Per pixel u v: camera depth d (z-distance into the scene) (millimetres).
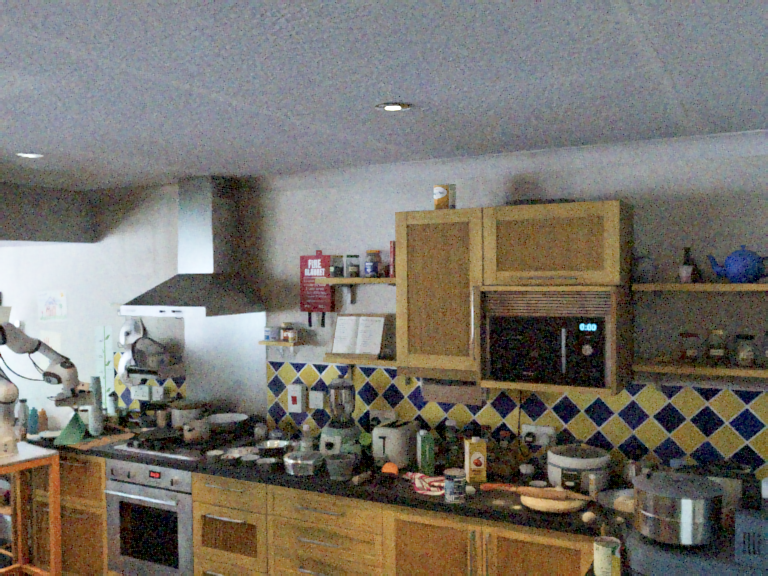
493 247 3009
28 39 1605
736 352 2885
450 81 1999
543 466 3262
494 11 1462
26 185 4199
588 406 3160
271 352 3978
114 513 3727
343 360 3559
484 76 1952
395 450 3276
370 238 3663
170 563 3550
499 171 3322
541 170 3231
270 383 3976
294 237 3884
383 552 2978
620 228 2786
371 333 3561
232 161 3391
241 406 4074
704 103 2299
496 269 3006
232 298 3787
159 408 4049
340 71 1888
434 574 2876
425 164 3451
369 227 3664
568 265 2868
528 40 1649
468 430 3430
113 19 1485
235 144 2943
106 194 4508
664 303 3008
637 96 2196
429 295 3158
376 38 1624
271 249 3959
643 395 3049
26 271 4947
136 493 3647
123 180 4035
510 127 2653
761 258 2713
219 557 3399
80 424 3936
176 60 1775
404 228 3202
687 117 2510
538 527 2652
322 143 2942
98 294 4616
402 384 3590
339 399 3503
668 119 2540
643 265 2926
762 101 2280
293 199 3881
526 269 2949
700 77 1985
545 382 2888
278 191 3918
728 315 2895
